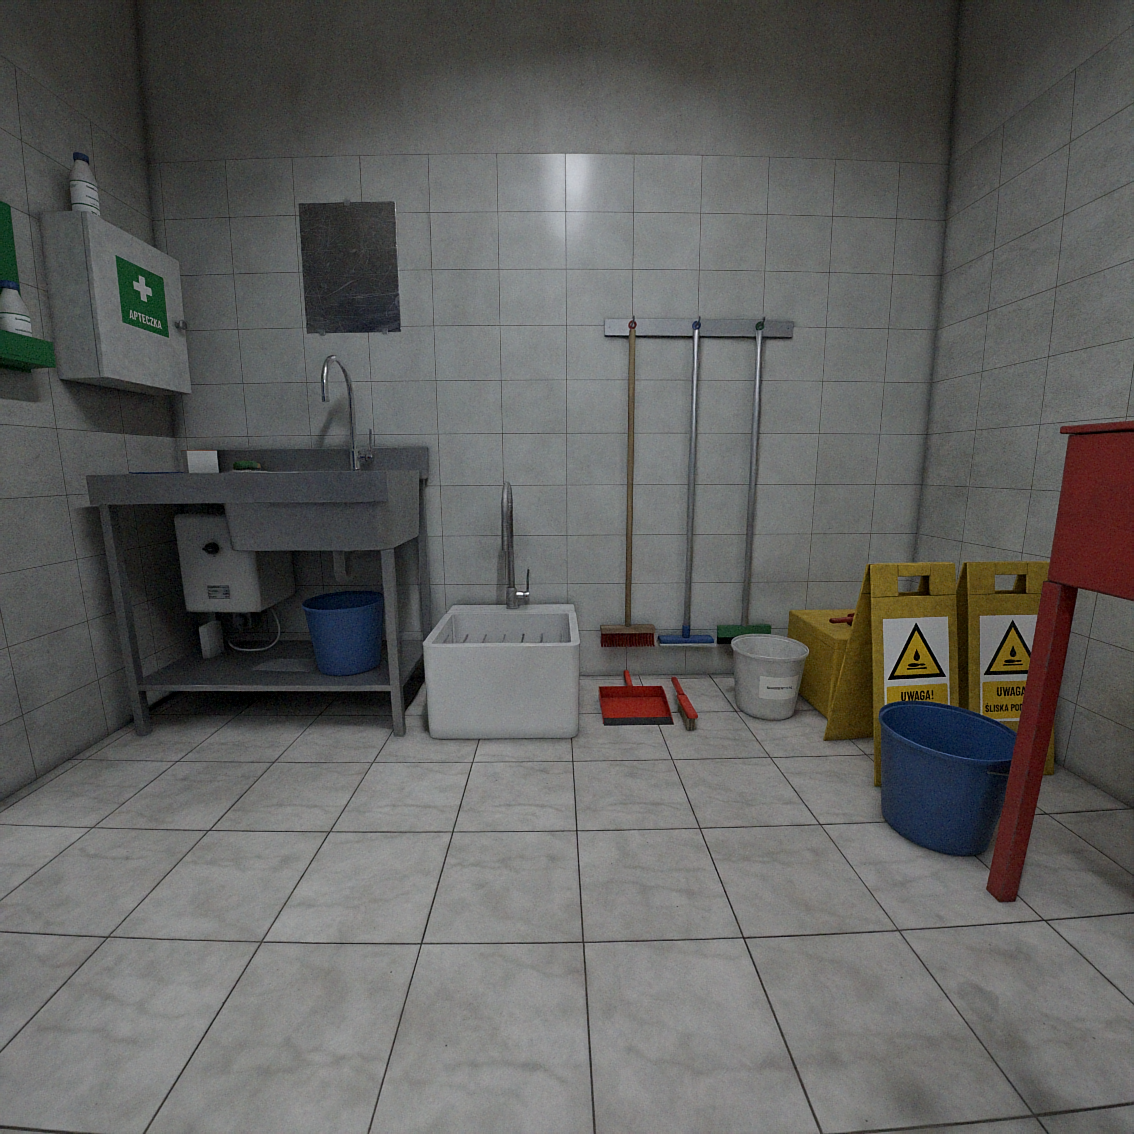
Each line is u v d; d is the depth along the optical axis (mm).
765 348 1917
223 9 1687
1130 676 1242
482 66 1737
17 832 1166
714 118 1776
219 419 1934
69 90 1450
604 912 978
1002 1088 661
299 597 2061
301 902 996
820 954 879
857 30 1728
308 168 1784
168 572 1909
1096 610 1330
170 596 1918
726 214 1832
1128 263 1224
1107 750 1296
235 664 1785
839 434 1977
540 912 979
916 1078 681
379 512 1510
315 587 2054
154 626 1835
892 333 1912
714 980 838
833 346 1919
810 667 1851
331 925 945
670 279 1870
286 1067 703
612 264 1858
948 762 1053
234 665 1776
